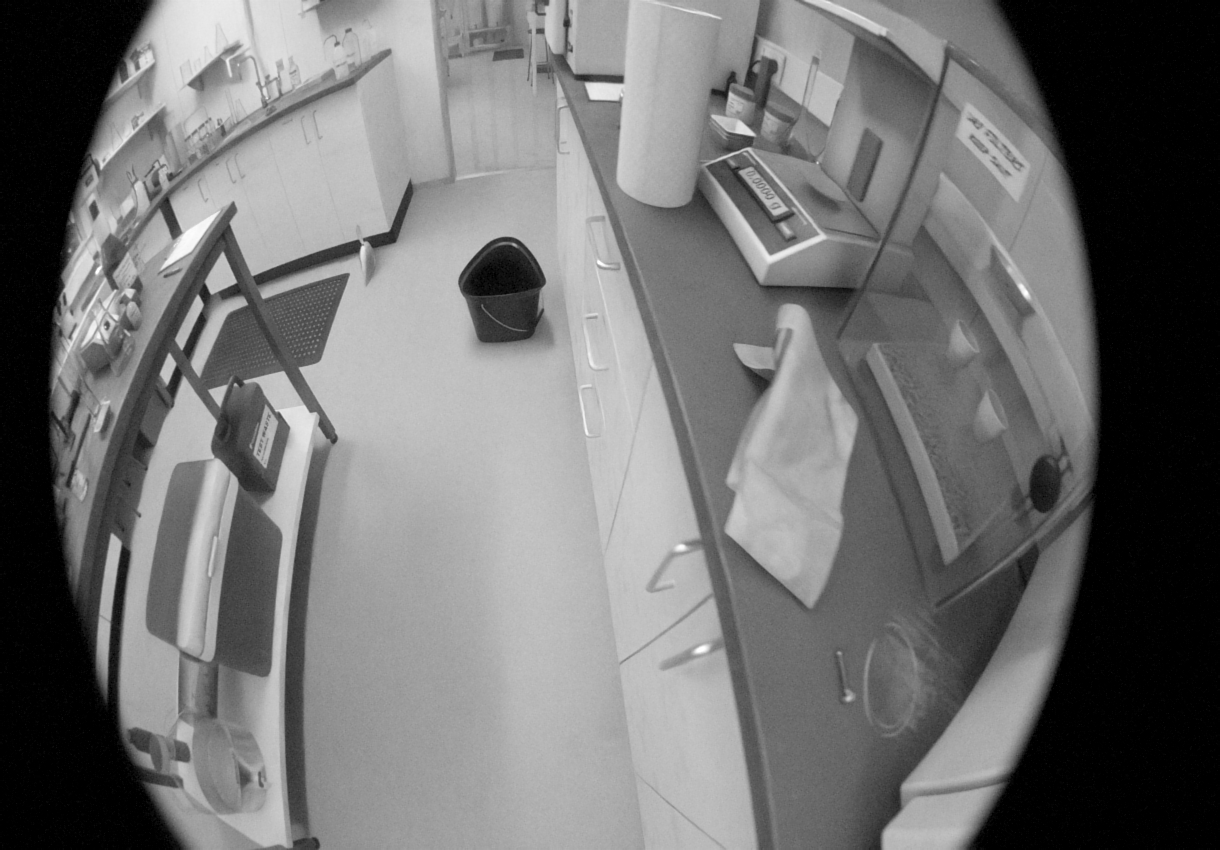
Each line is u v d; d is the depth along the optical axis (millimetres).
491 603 1049
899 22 337
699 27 316
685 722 390
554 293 1755
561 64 977
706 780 313
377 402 1406
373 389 1439
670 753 447
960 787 64
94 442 225
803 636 212
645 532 561
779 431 262
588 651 988
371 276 1817
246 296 765
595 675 952
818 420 269
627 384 613
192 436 1237
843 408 290
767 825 149
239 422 829
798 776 160
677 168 447
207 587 507
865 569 233
